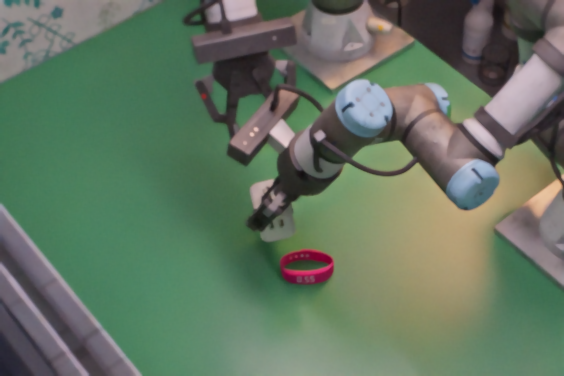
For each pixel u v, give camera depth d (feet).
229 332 4.013
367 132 3.295
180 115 4.750
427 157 3.381
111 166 4.543
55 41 4.928
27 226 4.322
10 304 0.962
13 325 0.948
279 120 3.652
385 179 4.529
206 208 4.404
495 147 3.298
